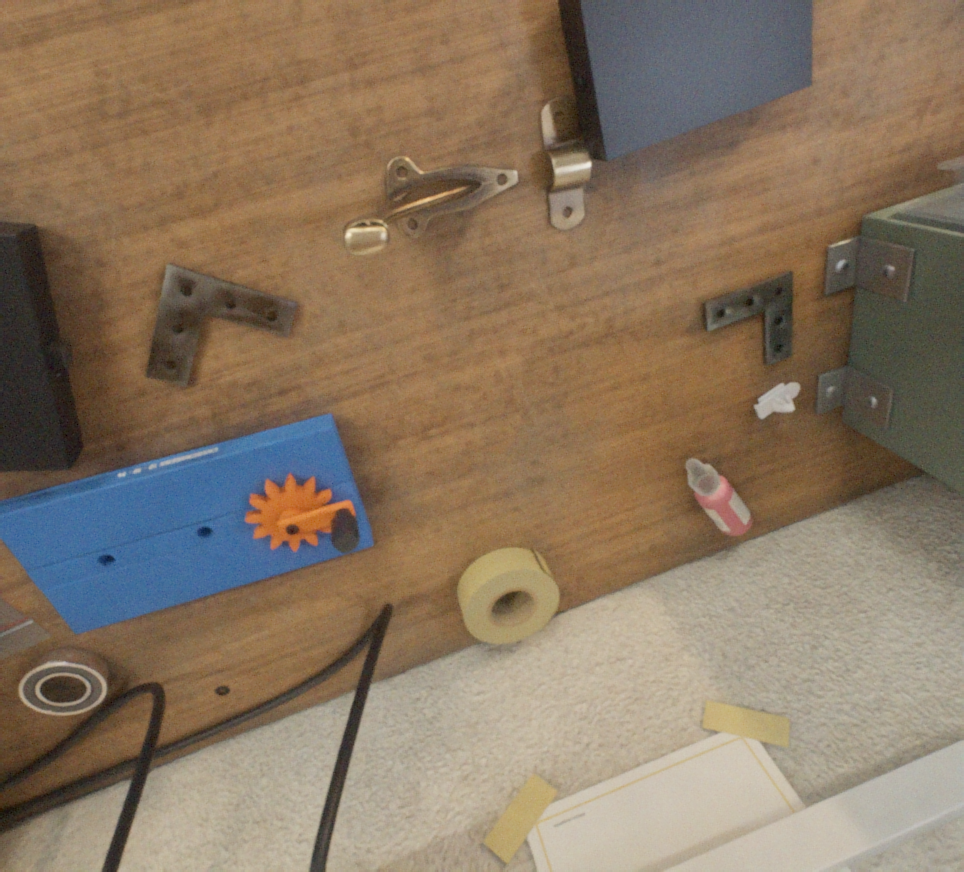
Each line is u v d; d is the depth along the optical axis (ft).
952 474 1.219
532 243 1.072
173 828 1.323
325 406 1.119
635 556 1.526
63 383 0.949
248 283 0.983
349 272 1.015
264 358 1.047
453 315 1.098
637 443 1.352
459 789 1.251
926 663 1.247
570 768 1.235
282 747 1.428
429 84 0.914
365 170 0.948
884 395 1.309
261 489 1.093
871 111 1.118
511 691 1.413
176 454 1.075
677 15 0.878
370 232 0.760
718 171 1.097
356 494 1.153
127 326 0.967
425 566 1.364
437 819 1.212
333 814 0.797
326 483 1.122
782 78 0.960
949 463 1.217
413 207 0.899
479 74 0.925
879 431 1.373
